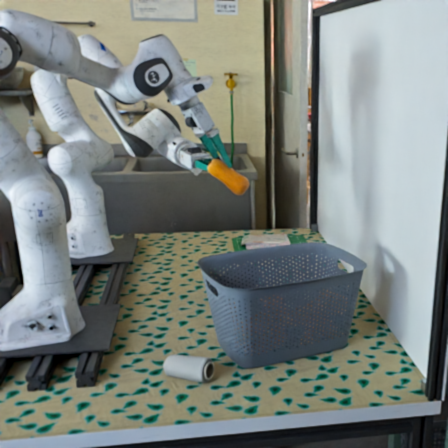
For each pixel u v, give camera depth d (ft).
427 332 4.777
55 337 5.028
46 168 10.544
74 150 6.647
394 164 5.350
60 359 5.067
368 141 6.106
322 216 8.543
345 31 6.766
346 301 5.106
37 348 4.908
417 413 4.558
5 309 5.002
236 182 6.012
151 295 6.430
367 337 5.563
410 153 4.941
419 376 4.902
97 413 4.323
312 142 8.514
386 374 4.923
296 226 10.990
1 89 9.726
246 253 5.464
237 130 11.270
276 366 5.018
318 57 8.144
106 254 7.201
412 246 5.009
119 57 10.487
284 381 4.790
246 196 9.787
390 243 5.580
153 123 6.549
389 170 5.496
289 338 4.979
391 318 5.669
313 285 4.851
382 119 5.620
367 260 6.374
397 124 5.216
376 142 5.841
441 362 4.444
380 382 4.801
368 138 6.100
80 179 6.798
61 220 4.745
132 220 9.577
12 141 4.564
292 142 10.891
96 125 10.786
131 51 10.490
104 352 5.184
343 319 5.180
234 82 10.955
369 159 6.105
